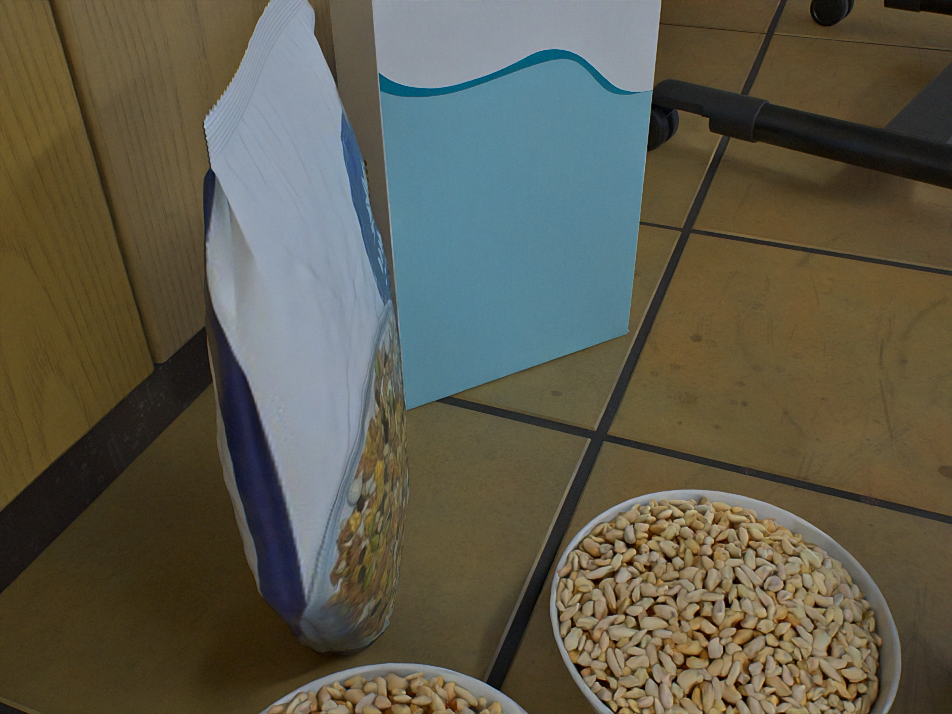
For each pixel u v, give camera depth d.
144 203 0.451
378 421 0.395
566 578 0.445
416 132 0.534
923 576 0.527
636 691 0.382
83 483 0.571
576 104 0.579
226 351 0.307
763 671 0.388
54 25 0.378
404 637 0.498
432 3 0.498
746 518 0.462
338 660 0.487
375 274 0.412
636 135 0.617
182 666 0.486
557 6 0.536
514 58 0.540
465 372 0.657
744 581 0.404
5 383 0.392
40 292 0.400
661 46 1.284
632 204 0.649
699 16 1.393
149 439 0.624
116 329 0.450
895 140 0.838
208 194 0.280
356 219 0.392
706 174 0.958
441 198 0.567
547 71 0.555
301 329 0.321
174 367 0.633
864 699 0.389
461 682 0.397
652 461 0.607
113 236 0.435
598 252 0.657
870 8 1.410
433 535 0.557
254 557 0.371
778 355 0.699
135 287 0.462
